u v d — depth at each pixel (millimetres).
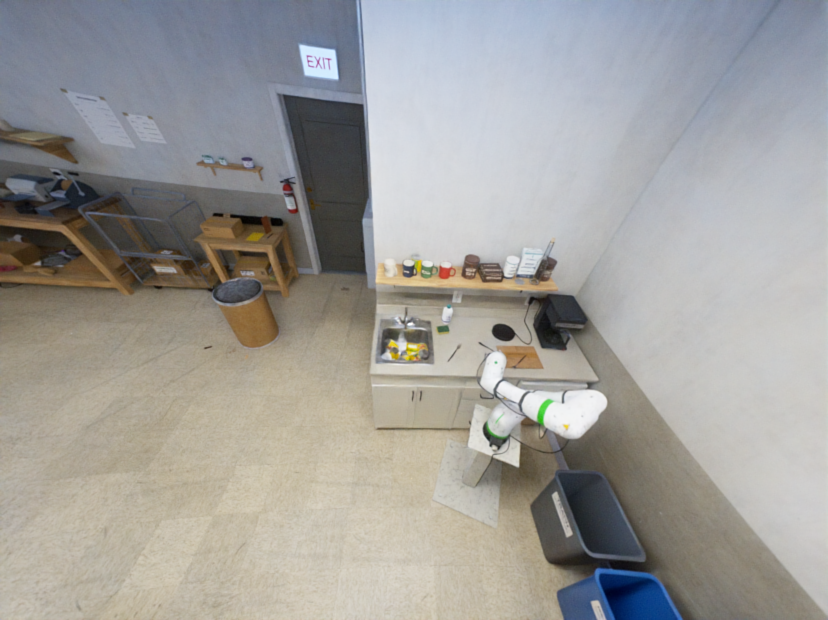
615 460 1839
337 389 2793
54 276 3451
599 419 1970
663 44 1314
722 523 1319
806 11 1203
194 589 1809
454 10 1211
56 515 2064
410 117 1429
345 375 2918
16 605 1808
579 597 1628
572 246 1939
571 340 2228
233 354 3034
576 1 1216
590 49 1303
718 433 1312
